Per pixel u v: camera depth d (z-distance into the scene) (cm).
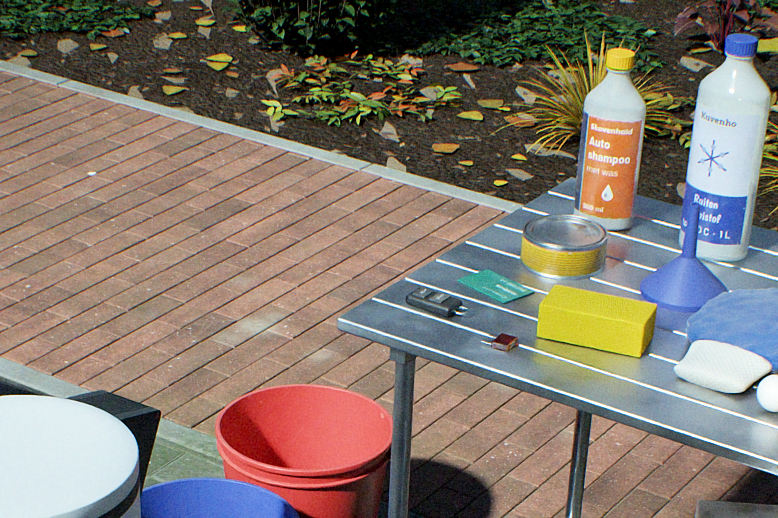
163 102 506.3
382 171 467.5
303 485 293.7
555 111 495.3
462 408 364.0
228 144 480.6
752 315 226.1
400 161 474.8
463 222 441.9
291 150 478.5
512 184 462.9
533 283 242.1
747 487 341.7
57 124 489.5
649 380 220.0
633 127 249.0
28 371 372.1
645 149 486.2
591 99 481.8
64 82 518.2
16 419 232.1
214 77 523.9
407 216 443.8
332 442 319.3
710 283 237.3
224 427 307.5
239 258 420.9
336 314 397.9
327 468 292.7
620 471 345.4
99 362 376.4
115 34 552.9
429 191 458.2
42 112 496.8
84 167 464.4
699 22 581.0
